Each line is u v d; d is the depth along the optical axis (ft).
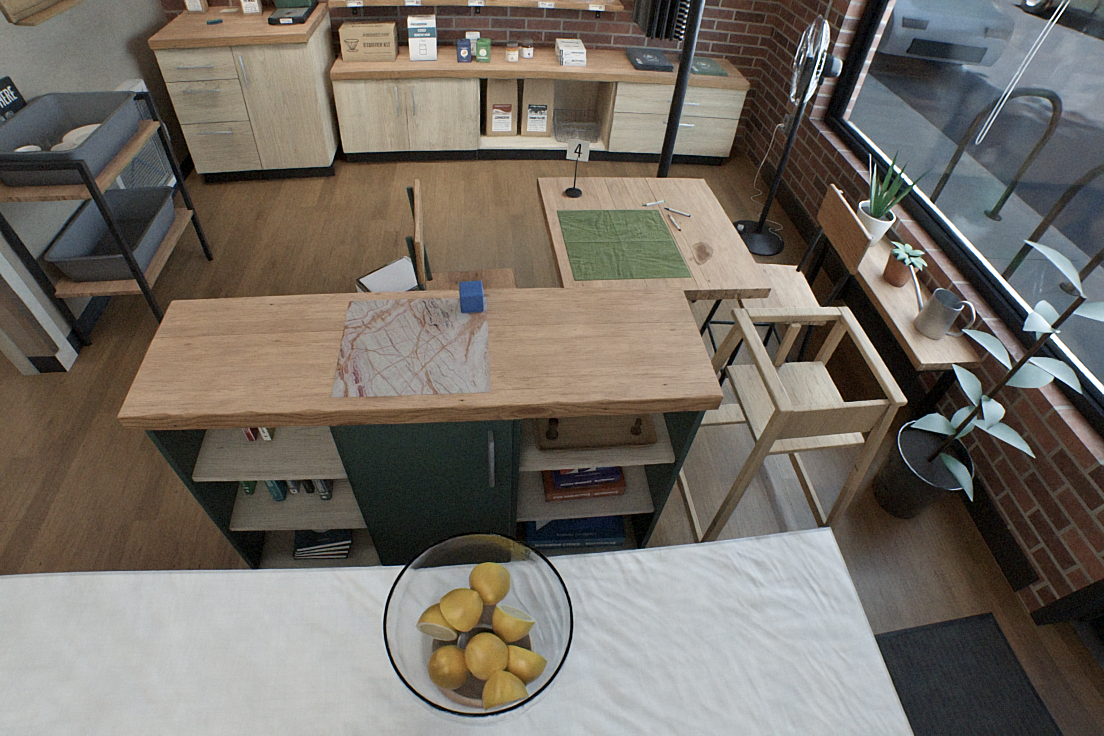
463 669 2.488
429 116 10.457
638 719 2.598
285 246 9.248
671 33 9.527
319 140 9.987
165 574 2.857
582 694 2.664
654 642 2.858
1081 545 5.250
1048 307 4.973
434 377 3.712
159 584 2.817
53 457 6.261
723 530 6.380
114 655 2.555
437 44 10.651
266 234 9.446
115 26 8.090
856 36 8.808
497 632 2.621
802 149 10.321
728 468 6.949
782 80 10.788
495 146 11.149
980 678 5.306
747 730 2.578
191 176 10.631
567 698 2.647
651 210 6.188
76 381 7.054
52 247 6.698
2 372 7.050
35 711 2.366
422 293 4.245
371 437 3.808
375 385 3.632
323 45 9.624
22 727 2.324
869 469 7.059
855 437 5.050
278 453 4.356
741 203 11.145
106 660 2.536
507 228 9.936
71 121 6.788
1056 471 5.518
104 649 2.568
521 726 2.546
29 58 6.470
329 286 8.644
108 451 6.394
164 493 6.110
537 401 3.645
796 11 10.017
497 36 10.673
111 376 7.161
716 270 5.563
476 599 2.596
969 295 6.761
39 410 6.691
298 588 2.896
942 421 5.743
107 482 6.119
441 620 2.551
